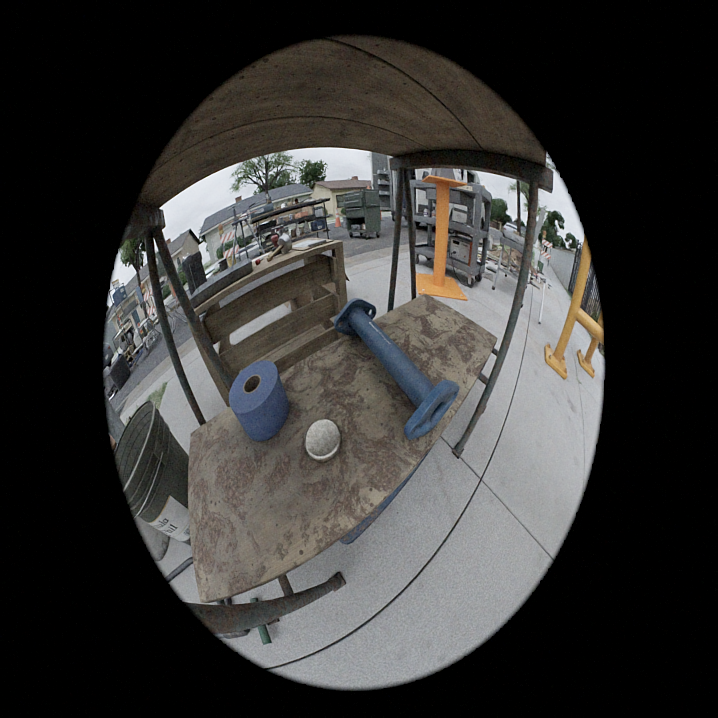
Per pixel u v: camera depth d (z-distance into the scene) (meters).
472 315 1.125
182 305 0.252
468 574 0.264
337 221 6.536
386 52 0.052
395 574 0.321
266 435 0.321
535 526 0.248
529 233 0.199
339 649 0.183
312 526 0.221
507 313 1.141
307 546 0.199
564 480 0.269
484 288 1.496
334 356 0.484
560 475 0.293
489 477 0.435
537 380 0.638
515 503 0.338
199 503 0.215
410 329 0.538
